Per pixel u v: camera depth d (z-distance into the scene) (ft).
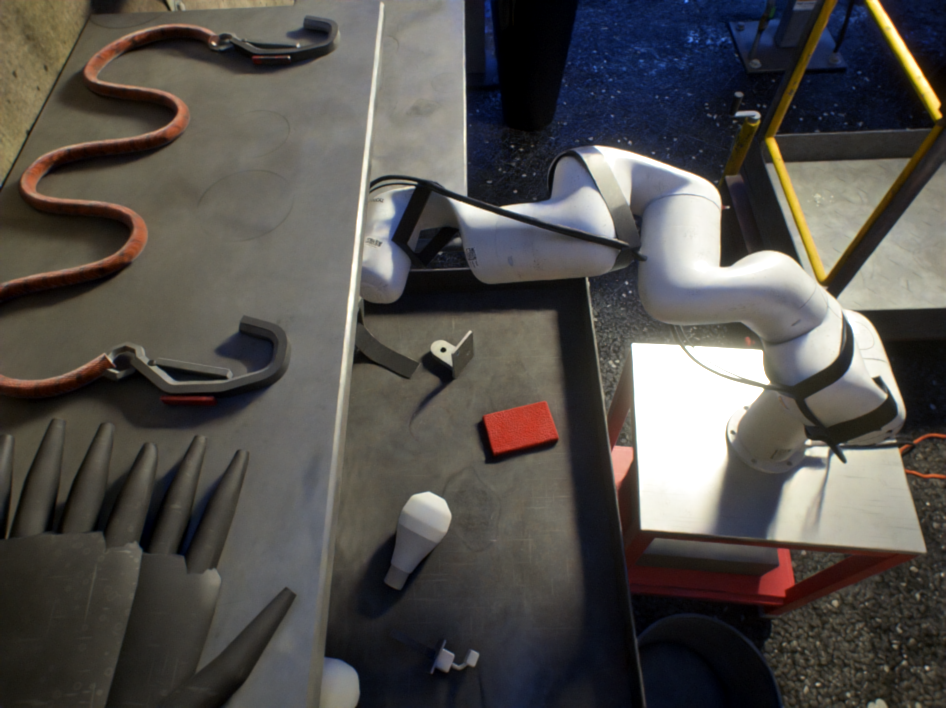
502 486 2.941
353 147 1.766
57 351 1.453
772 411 3.034
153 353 1.439
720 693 4.740
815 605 5.044
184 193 1.700
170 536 1.165
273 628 1.092
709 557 4.255
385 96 4.026
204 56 2.015
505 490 2.931
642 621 5.036
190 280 1.544
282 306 1.492
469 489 2.940
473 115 8.259
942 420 5.808
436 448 3.053
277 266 1.556
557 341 3.337
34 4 1.906
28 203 1.673
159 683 1.033
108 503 1.259
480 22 8.027
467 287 3.496
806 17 8.280
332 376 1.388
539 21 6.659
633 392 3.649
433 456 3.032
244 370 1.406
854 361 2.242
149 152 1.791
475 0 7.787
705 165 7.615
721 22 9.075
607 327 6.481
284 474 1.275
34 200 1.658
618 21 9.191
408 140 3.804
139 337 1.463
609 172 2.138
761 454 3.311
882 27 4.114
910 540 3.141
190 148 1.792
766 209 5.800
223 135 1.815
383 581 2.744
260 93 1.907
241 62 1.991
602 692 2.491
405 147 3.774
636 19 9.198
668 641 4.907
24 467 1.307
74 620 1.022
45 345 1.463
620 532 2.615
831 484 3.303
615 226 2.085
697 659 4.863
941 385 5.990
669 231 2.206
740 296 2.079
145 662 1.043
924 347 6.208
